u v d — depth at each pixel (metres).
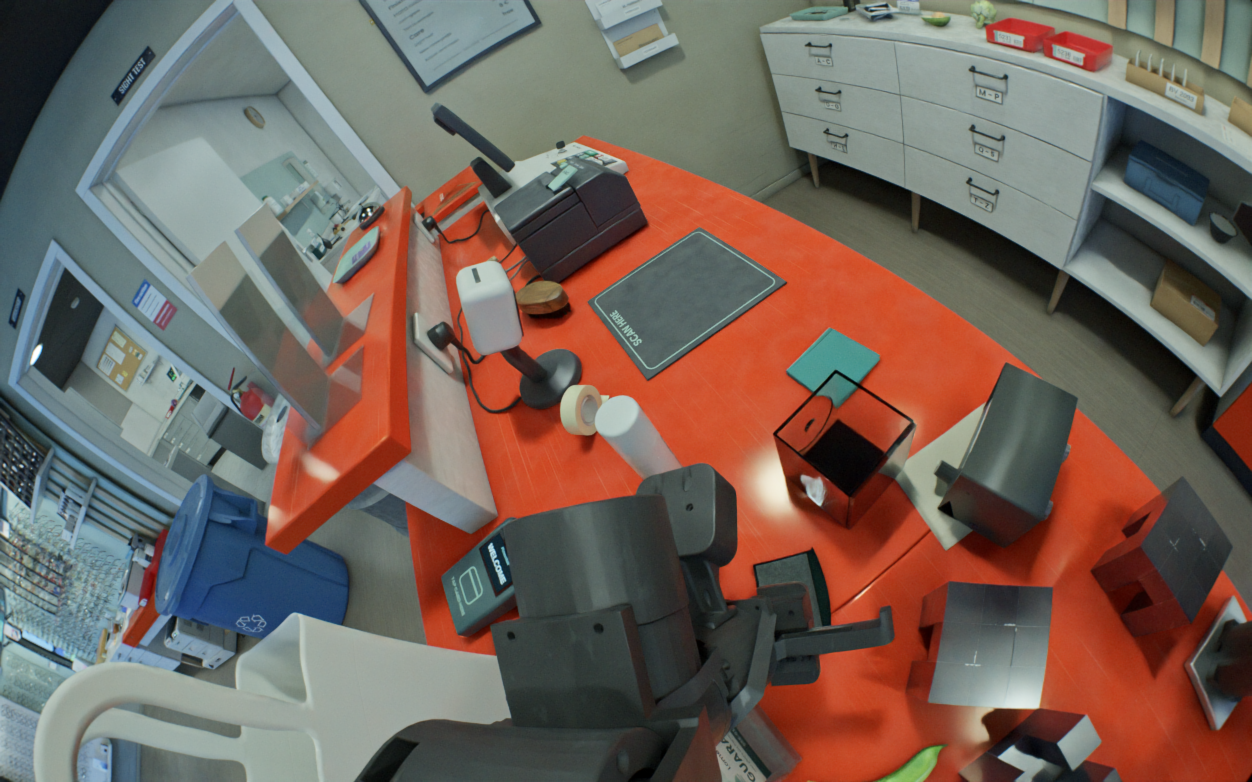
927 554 0.265
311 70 0.951
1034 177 0.789
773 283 0.490
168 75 0.658
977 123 0.862
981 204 1.048
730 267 0.538
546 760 0.062
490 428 0.557
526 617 0.125
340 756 0.117
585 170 0.622
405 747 0.074
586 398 0.460
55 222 0.598
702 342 0.486
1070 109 0.545
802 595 0.193
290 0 0.750
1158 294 0.588
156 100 0.706
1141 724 0.087
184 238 1.133
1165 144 0.448
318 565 1.621
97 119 0.545
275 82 2.720
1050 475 0.190
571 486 0.448
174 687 0.074
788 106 1.618
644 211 0.719
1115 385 0.811
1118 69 0.410
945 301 1.305
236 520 1.261
